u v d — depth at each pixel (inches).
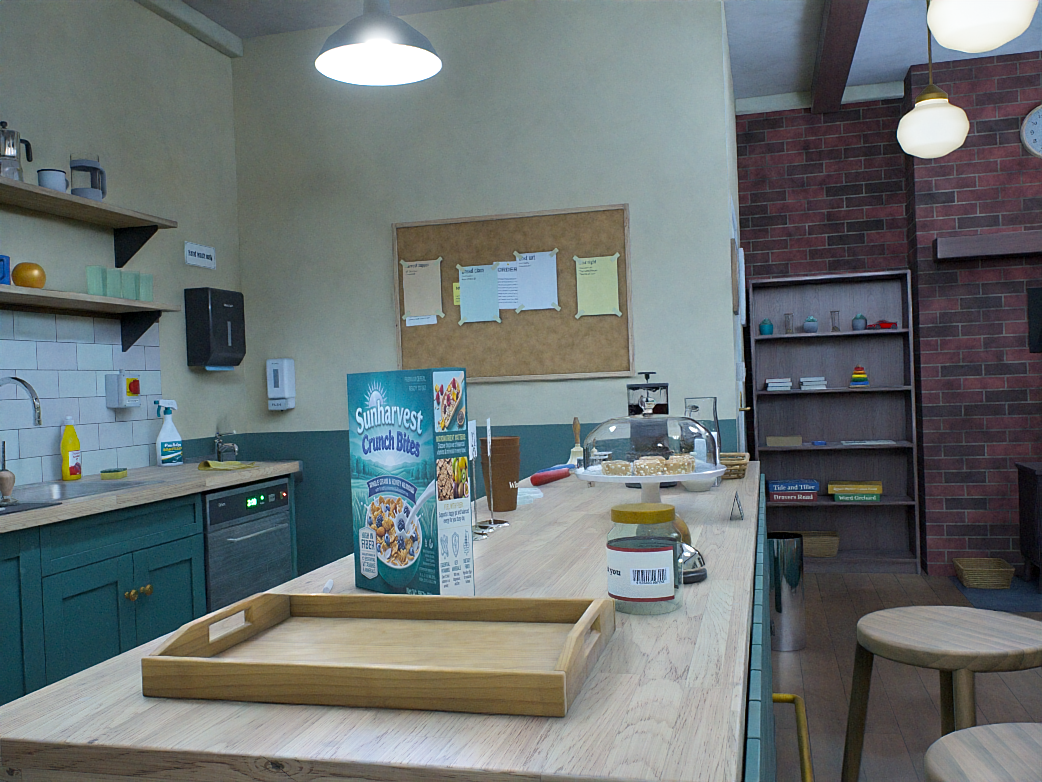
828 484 225.27
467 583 48.06
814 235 232.90
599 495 91.01
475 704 31.82
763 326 226.34
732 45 196.72
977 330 211.63
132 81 153.81
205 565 129.25
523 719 31.11
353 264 177.62
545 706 31.22
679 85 162.01
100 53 146.52
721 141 160.49
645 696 32.89
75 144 140.45
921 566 224.09
